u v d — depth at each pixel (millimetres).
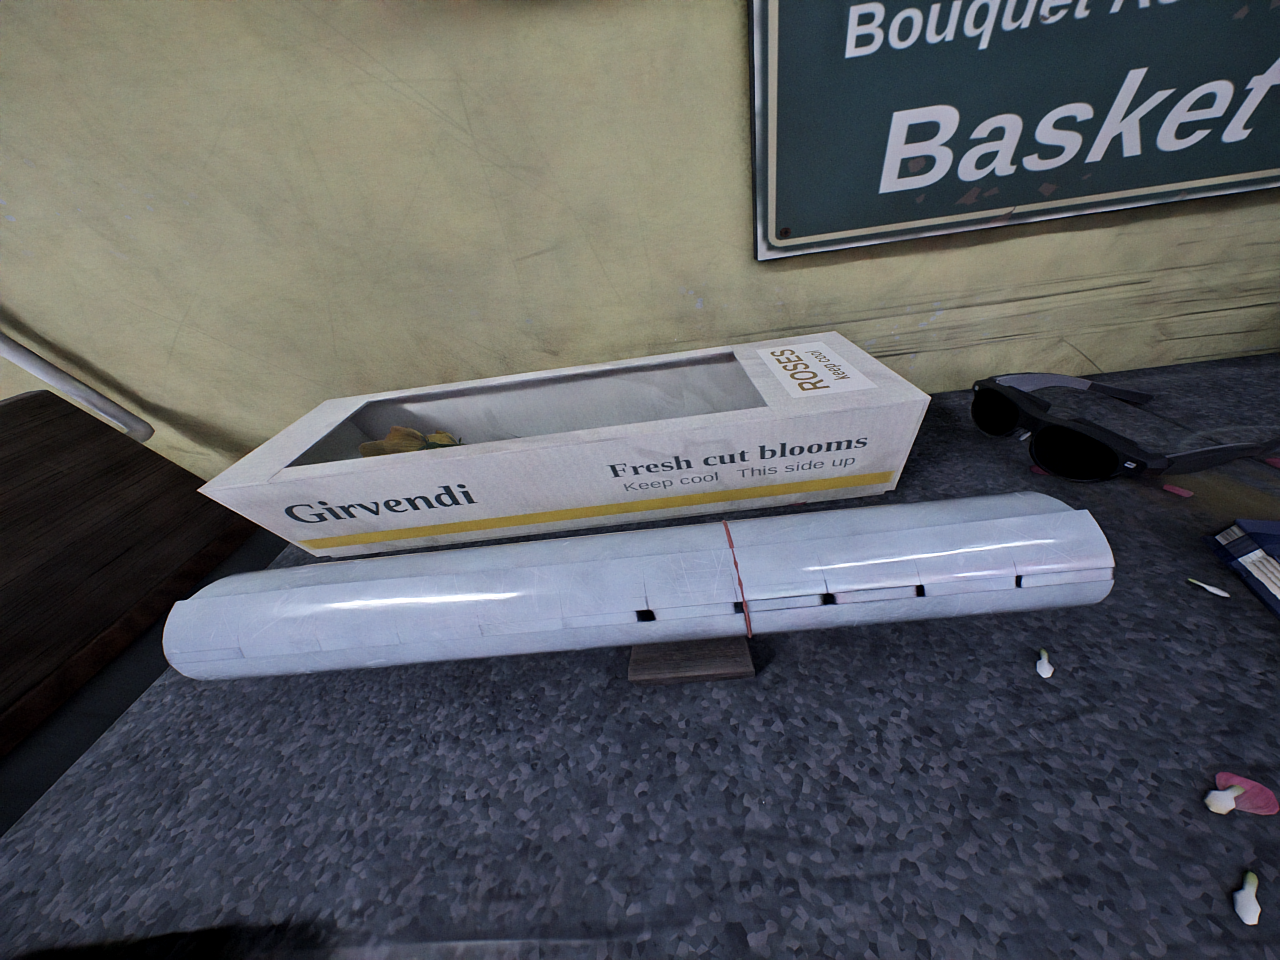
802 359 295
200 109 234
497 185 268
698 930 139
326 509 271
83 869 176
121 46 214
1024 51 223
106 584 346
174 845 179
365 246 293
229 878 167
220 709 230
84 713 329
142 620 362
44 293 307
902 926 134
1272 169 272
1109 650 196
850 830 155
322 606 196
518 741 196
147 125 238
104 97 228
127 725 229
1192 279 341
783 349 316
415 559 219
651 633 189
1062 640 202
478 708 211
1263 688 175
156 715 232
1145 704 176
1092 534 174
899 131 247
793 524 202
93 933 159
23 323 324
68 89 225
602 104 240
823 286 331
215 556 424
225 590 214
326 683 234
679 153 260
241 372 367
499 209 279
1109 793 154
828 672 204
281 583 213
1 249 283
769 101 234
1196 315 368
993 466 314
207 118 237
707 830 160
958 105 239
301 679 239
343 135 245
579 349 365
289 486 252
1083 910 132
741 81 235
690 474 267
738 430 239
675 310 341
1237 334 386
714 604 182
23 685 296
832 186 268
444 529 298
